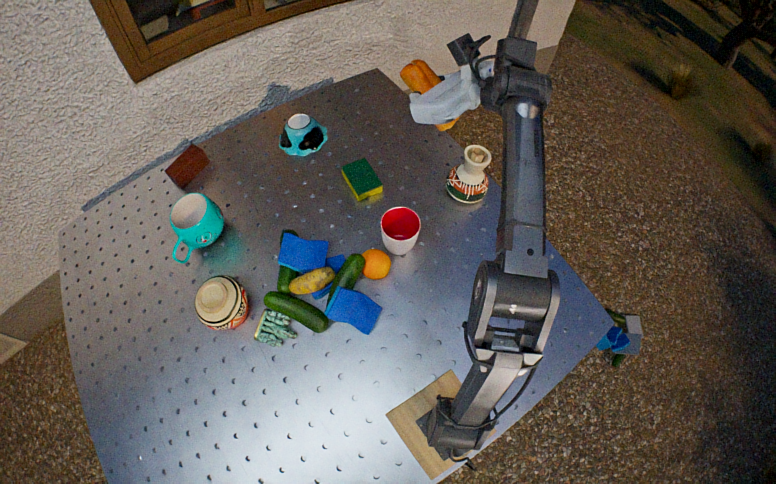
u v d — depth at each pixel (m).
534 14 1.686
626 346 1.346
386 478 0.537
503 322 0.695
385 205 0.822
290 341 0.656
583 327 0.692
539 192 0.347
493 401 0.366
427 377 0.635
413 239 0.677
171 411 0.559
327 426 0.580
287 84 1.251
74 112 0.750
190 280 0.703
